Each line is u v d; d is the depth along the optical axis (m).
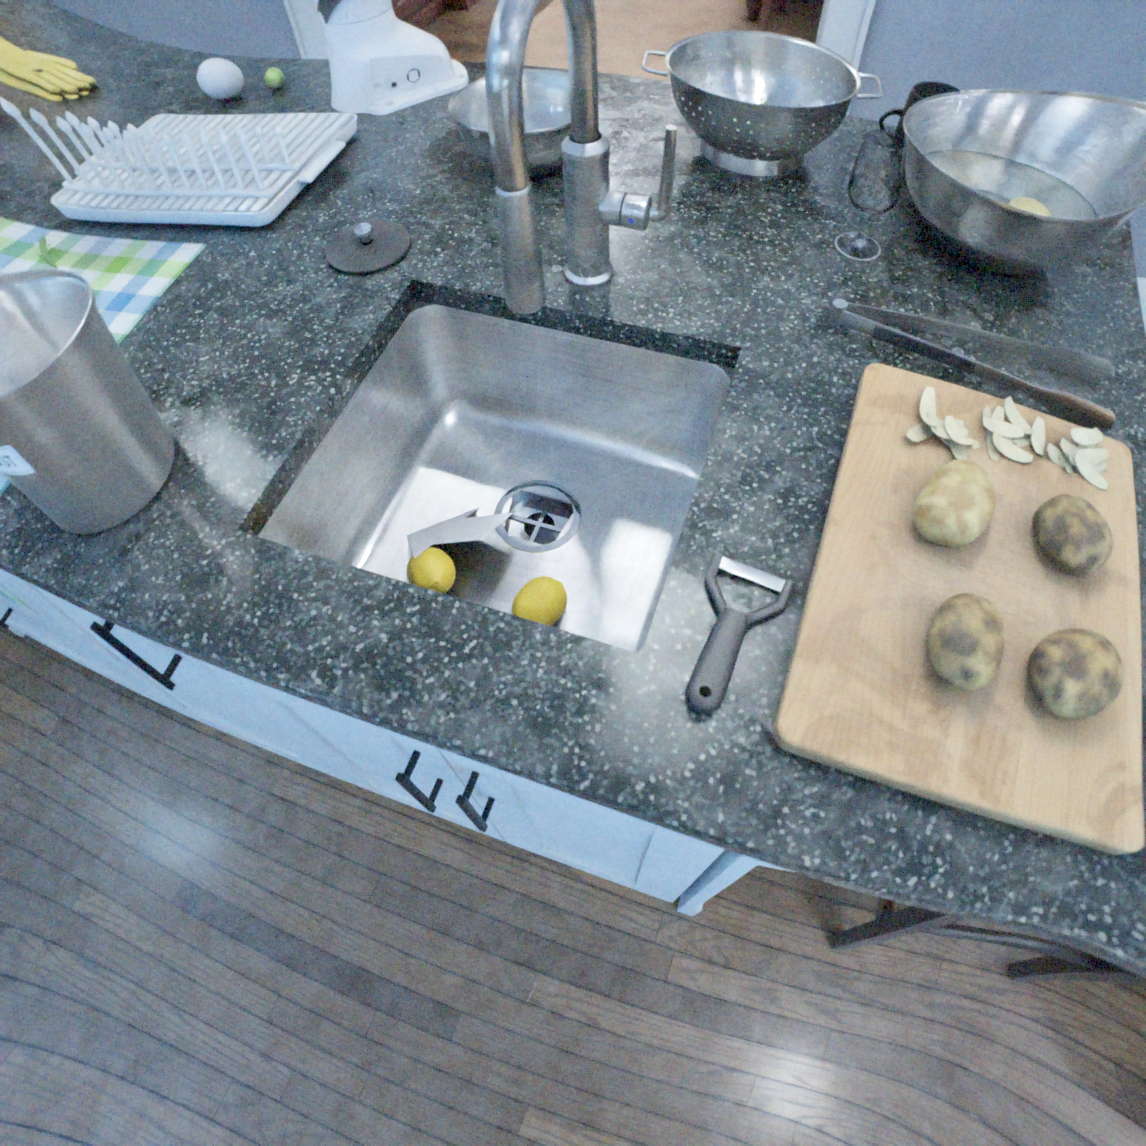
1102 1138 1.075
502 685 0.542
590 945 1.249
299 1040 1.166
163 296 0.810
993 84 1.632
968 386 0.684
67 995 1.207
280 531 0.690
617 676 0.542
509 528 0.877
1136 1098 1.097
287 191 0.866
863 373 0.673
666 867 0.880
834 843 0.474
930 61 1.636
